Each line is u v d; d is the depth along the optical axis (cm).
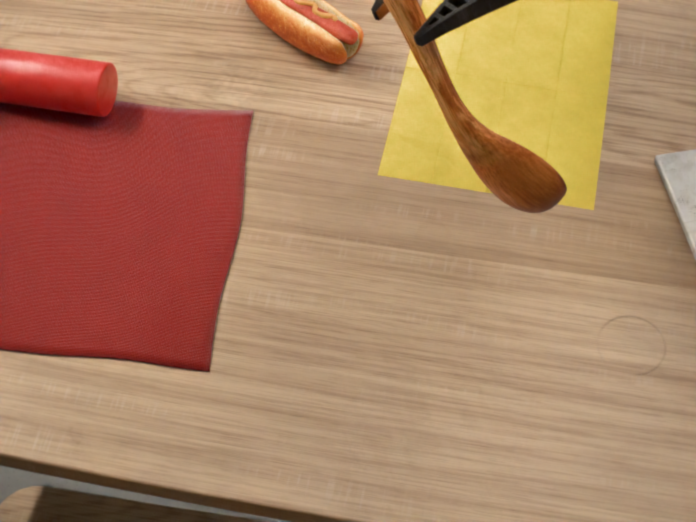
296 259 121.1
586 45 136.8
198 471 108.6
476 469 108.4
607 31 138.1
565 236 122.2
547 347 115.2
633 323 116.5
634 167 127.0
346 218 123.8
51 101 128.8
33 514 137.8
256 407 112.1
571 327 116.4
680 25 138.7
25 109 132.4
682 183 124.4
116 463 109.1
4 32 139.5
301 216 124.0
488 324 116.7
